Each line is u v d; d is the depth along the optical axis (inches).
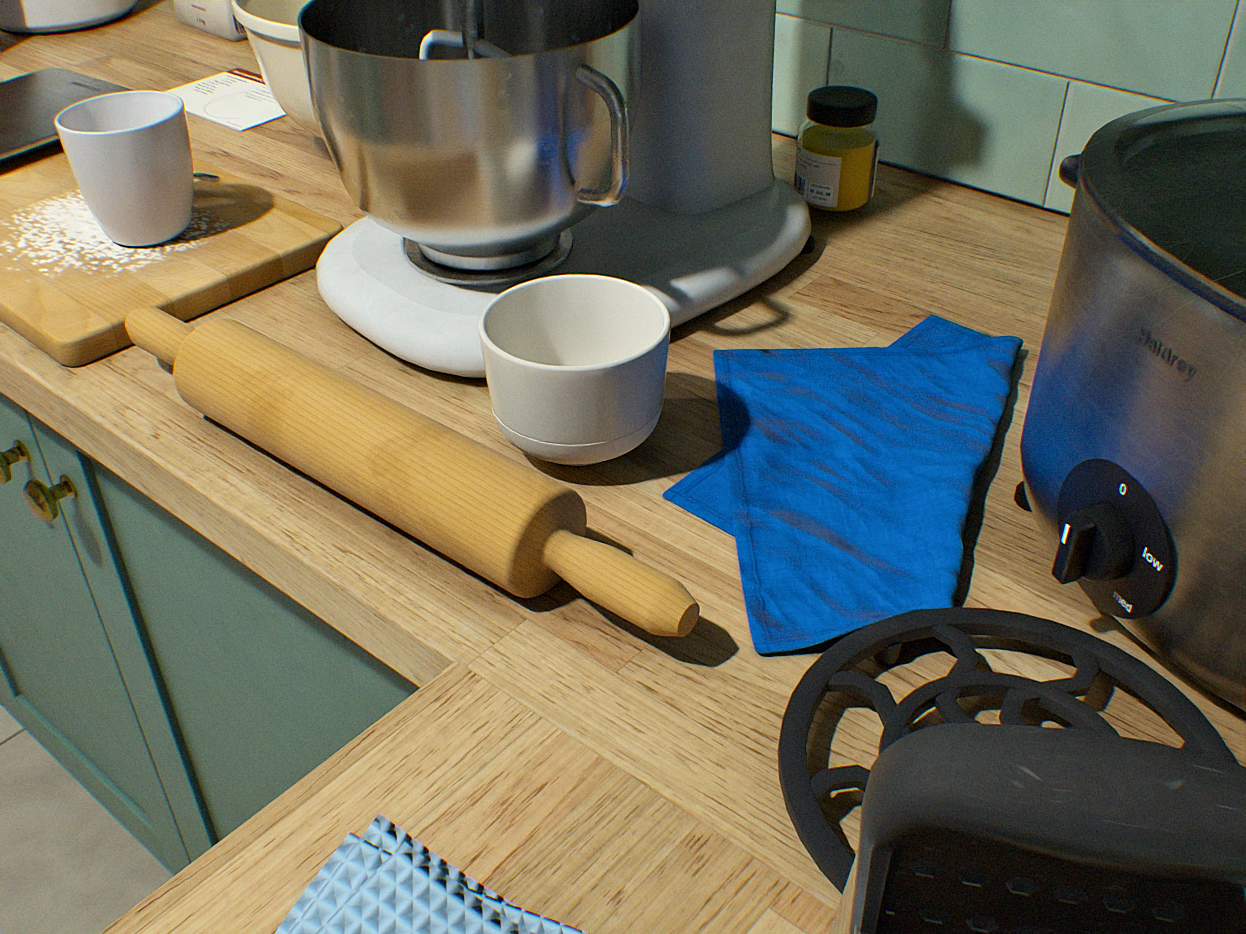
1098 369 20.03
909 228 35.12
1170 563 19.22
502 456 22.62
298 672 31.61
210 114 43.10
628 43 26.50
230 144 40.88
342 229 33.68
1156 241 18.12
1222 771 7.66
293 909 16.98
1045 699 19.45
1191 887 9.47
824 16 37.81
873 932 8.63
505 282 29.41
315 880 17.38
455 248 28.28
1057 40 33.41
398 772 19.16
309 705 32.22
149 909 17.15
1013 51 34.38
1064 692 19.49
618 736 19.74
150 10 54.39
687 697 20.42
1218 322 17.24
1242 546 18.00
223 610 33.16
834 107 33.70
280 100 37.49
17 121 41.05
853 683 19.76
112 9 52.22
